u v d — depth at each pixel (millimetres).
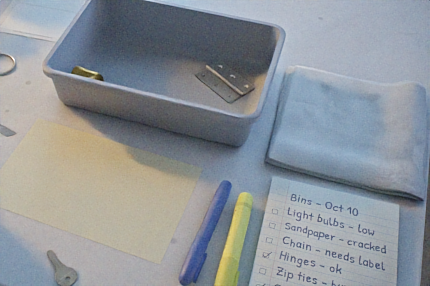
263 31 801
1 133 748
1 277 614
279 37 777
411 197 674
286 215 656
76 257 630
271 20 901
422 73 820
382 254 622
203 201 678
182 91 794
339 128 745
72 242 642
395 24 894
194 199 679
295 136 733
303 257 620
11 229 654
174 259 628
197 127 723
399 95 771
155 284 608
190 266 605
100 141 739
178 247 637
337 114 761
